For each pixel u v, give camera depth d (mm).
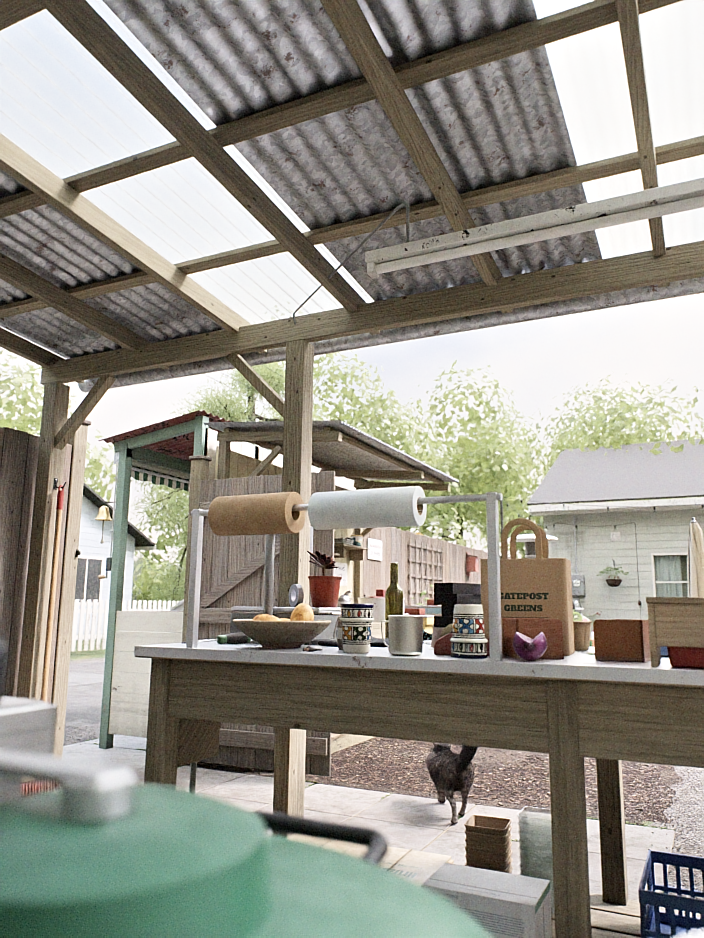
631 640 1560
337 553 6056
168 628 4965
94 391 3541
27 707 646
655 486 15045
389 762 4703
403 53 1828
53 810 370
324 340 3303
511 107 2003
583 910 1394
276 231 2421
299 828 555
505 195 2307
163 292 3108
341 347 3285
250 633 1873
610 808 1976
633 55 1666
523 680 1523
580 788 1433
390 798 3816
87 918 283
